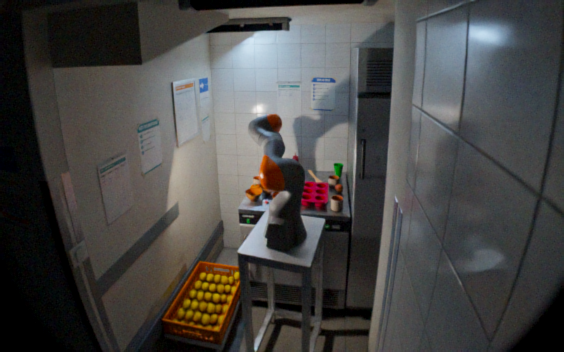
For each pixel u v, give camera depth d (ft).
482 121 1.176
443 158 1.611
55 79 3.401
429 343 1.548
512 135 0.953
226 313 5.770
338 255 6.149
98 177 4.158
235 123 8.470
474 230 1.191
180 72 6.586
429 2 1.862
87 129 3.955
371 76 5.344
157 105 5.715
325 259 6.220
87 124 3.954
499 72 1.044
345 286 6.290
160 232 5.761
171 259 6.189
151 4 3.085
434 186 1.738
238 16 5.670
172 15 3.525
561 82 0.708
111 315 4.212
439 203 1.638
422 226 1.924
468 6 1.295
